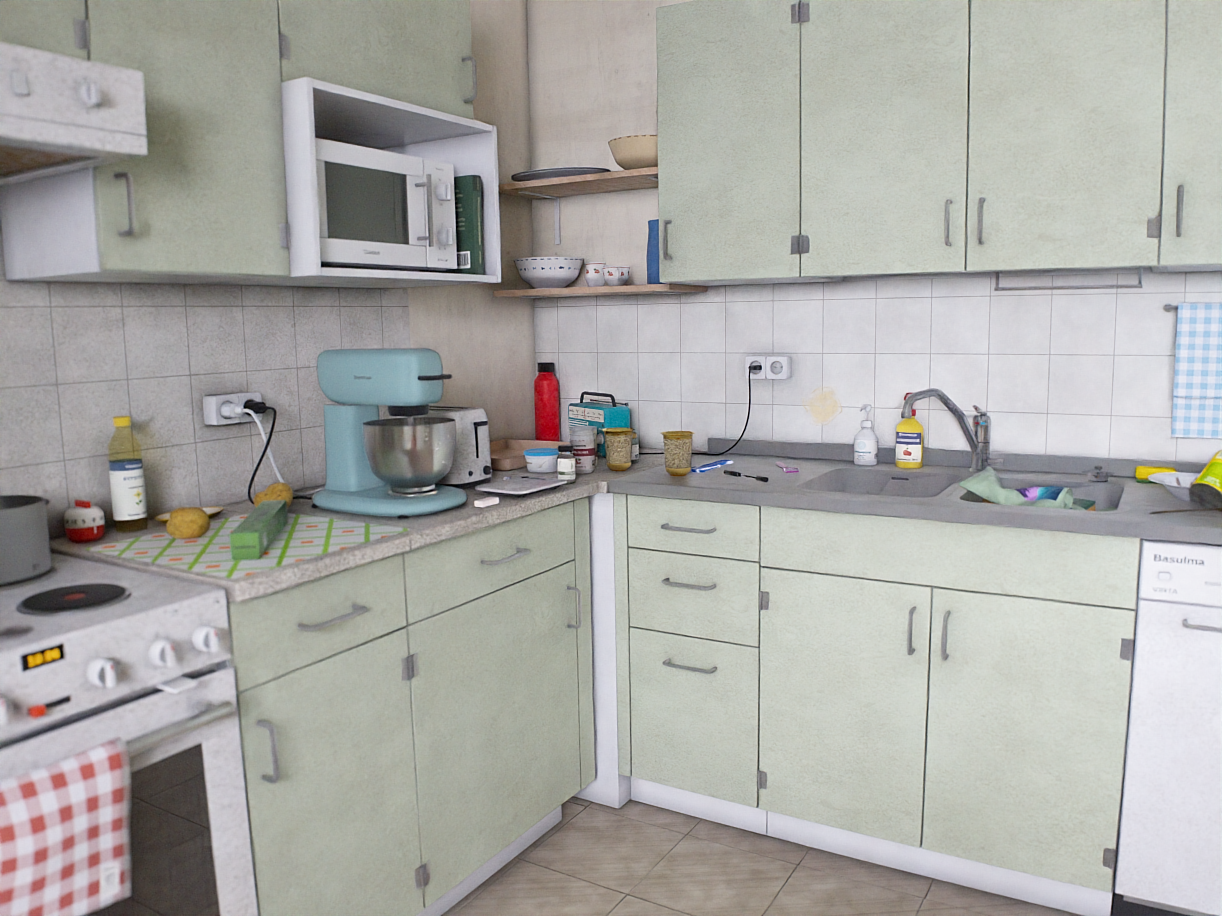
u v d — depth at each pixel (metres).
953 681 2.050
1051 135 2.043
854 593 2.140
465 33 2.306
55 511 1.831
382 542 1.765
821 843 2.330
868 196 2.264
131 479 1.869
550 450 2.601
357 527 1.896
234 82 1.755
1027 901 2.088
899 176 2.221
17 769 1.211
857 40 2.227
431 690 1.931
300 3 1.872
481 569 2.051
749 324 2.796
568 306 3.107
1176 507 1.938
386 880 1.843
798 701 2.244
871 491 2.529
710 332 2.863
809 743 2.243
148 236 1.627
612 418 2.786
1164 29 1.905
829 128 2.289
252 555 1.636
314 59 1.913
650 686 2.450
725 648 2.325
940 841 2.109
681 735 2.422
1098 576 1.874
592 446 2.537
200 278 1.870
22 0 1.412
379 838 1.821
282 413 2.301
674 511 2.348
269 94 1.825
